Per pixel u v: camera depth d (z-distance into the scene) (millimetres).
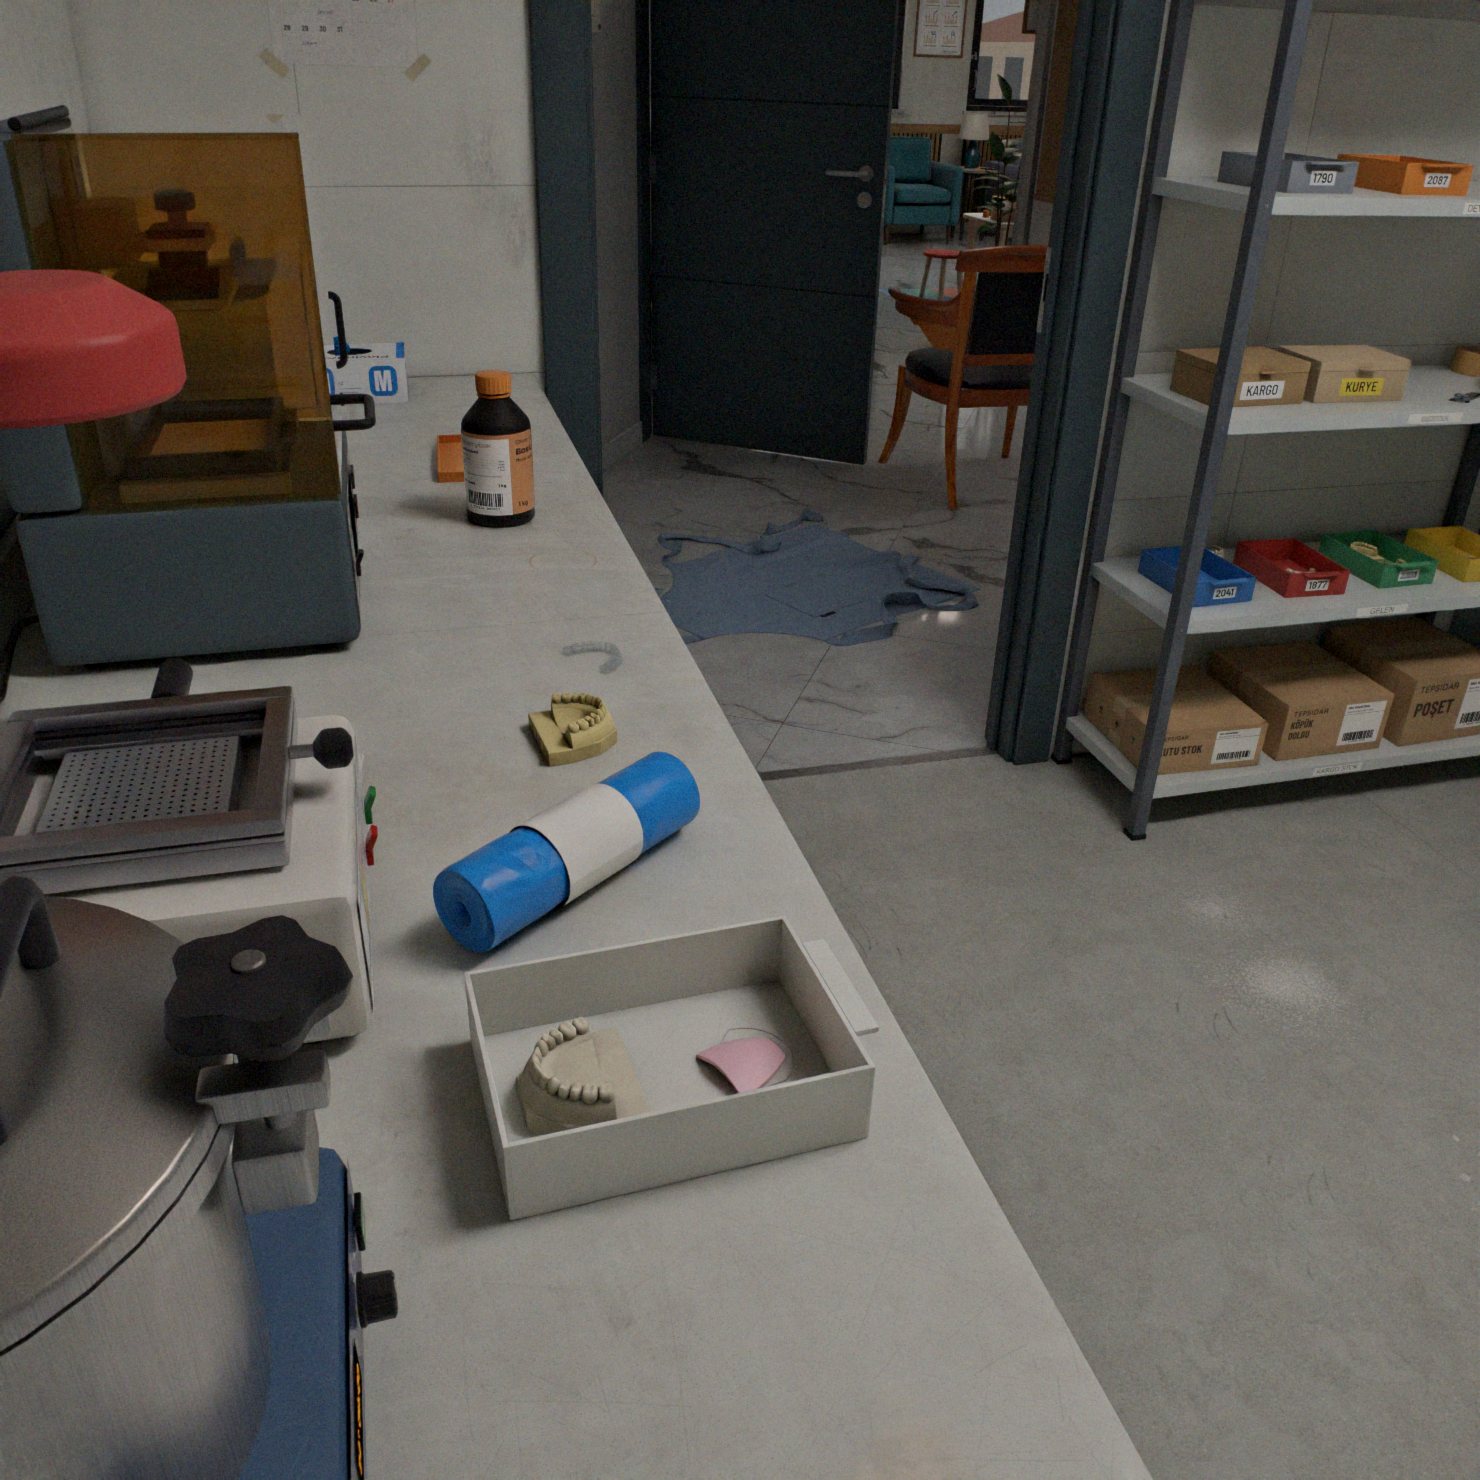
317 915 672
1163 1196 1792
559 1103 656
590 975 736
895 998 2155
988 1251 613
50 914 443
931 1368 558
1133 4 2157
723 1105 631
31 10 1573
